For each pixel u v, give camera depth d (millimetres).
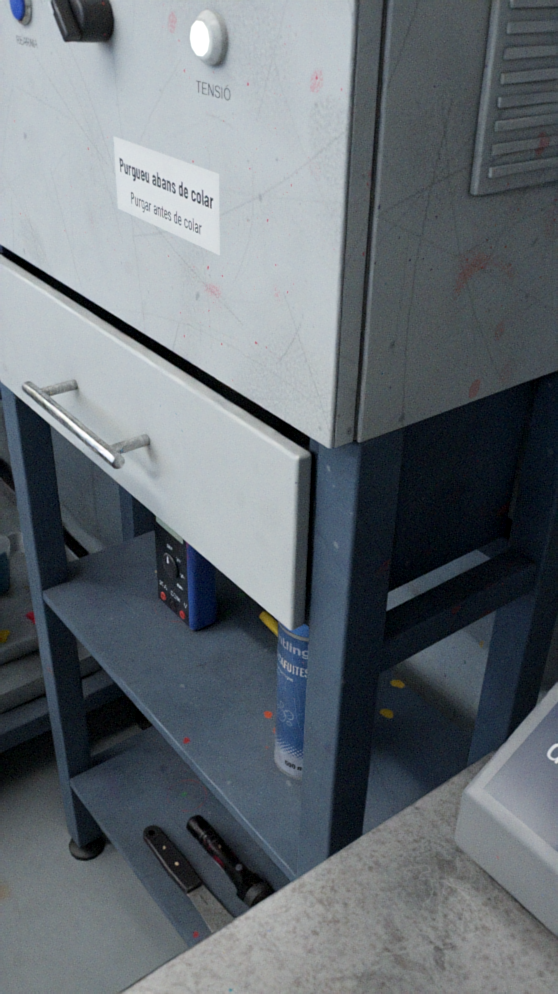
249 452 656
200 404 690
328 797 752
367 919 418
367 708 719
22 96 751
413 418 598
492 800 415
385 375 564
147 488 809
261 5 490
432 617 732
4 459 2204
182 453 737
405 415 592
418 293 550
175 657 1101
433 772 963
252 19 499
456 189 531
